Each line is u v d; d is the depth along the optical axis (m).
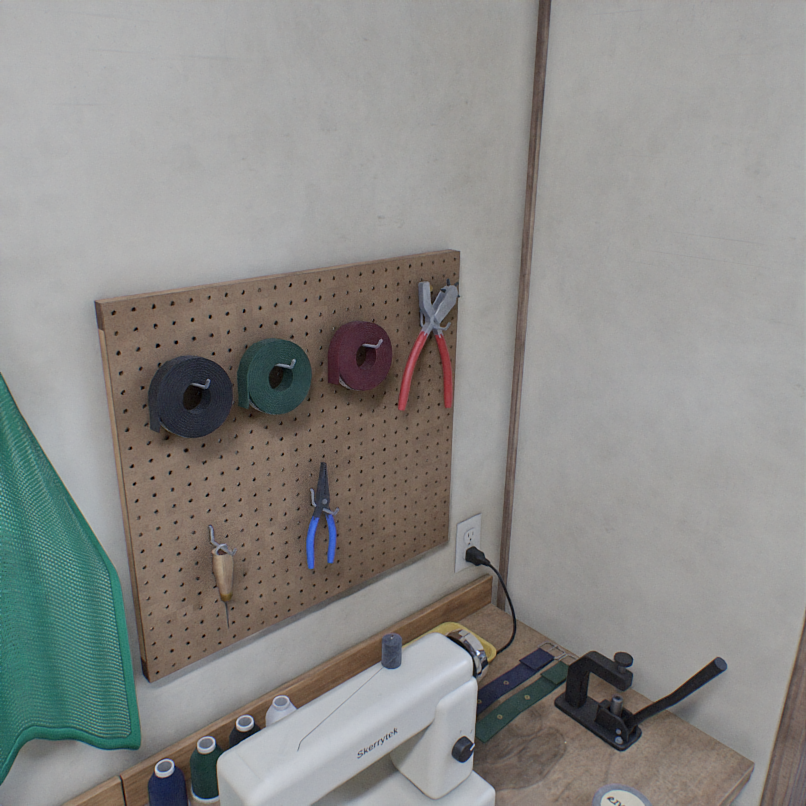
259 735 0.943
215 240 1.018
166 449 1.026
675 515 1.332
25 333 0.890
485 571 1.662
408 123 1.180
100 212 0.908
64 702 0.997
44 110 0.838
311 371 1.097
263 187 1.044
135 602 1.079
